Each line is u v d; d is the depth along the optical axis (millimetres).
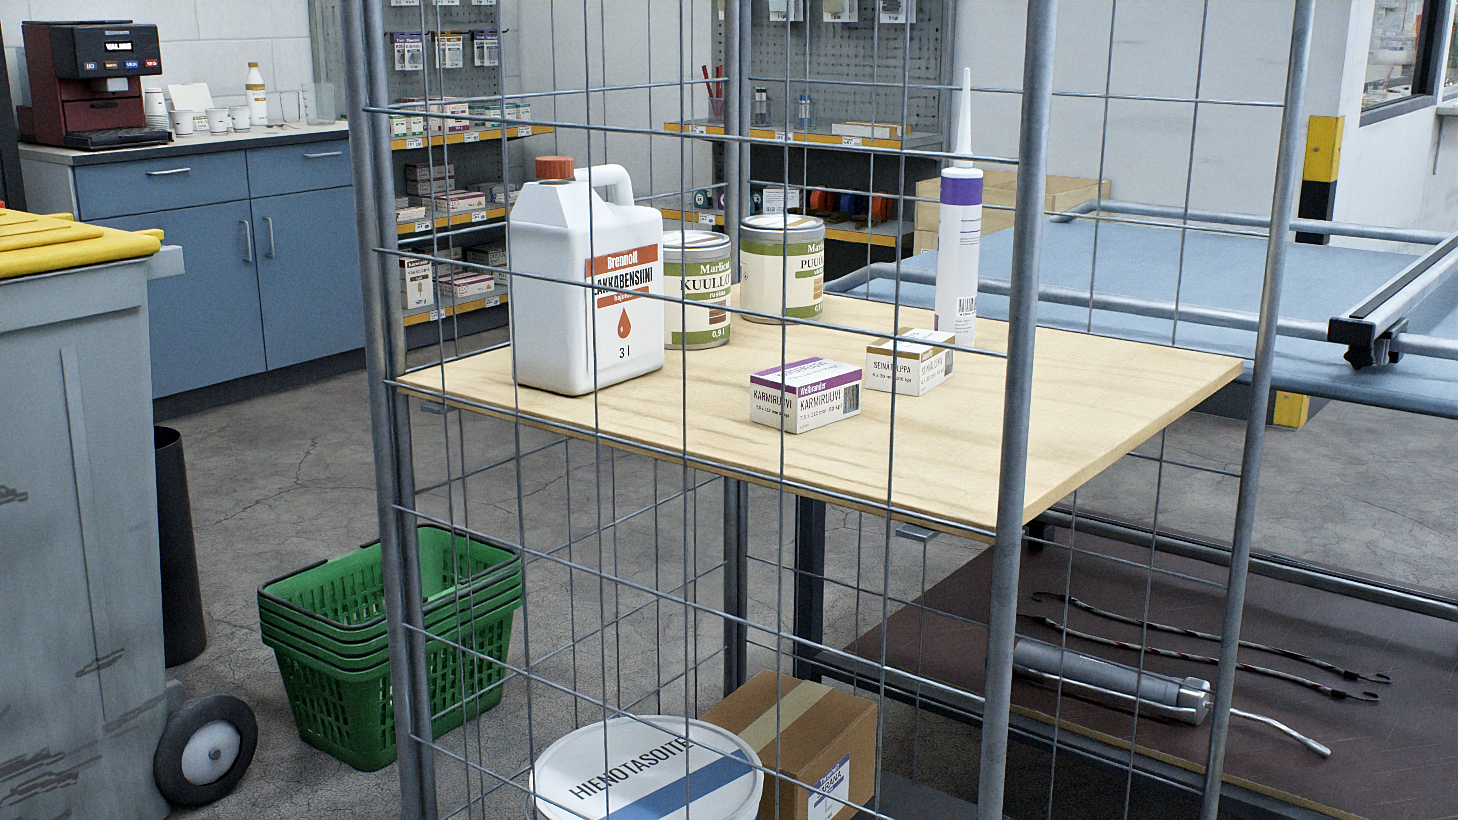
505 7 6004
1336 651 2428
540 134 6159
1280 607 2602
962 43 4836
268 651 2942
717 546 3510
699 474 4032
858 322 1802
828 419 1376
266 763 2515
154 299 4339
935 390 1496
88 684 2162
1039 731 2192
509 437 4359
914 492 1191
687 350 1659
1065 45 4613
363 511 3736
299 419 4534
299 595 2582
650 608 3156
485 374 1553
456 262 1411
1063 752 2169
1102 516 3053
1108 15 4502
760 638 3011
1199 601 2627
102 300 2027
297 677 2513
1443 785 2015
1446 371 1805
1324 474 4047
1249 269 2468
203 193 4413
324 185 4785
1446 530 3626
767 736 1930
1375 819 1932
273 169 4608
